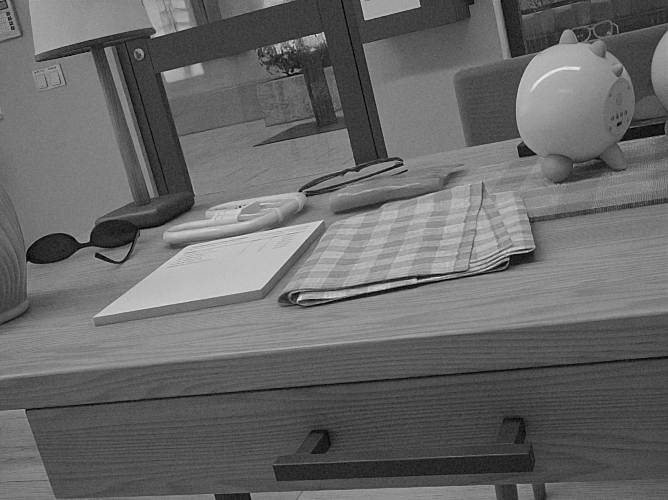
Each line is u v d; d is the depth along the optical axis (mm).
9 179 4075
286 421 597
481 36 3189
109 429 651
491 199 786
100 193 3934
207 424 620
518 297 557
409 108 3357
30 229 4123
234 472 625
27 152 3996
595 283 548
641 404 512
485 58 3208
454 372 536
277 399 594
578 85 771
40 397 653
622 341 496
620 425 520
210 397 612
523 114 803
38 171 4008
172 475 644
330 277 667
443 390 551
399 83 3340
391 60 3323
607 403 518
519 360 520
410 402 561
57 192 4009
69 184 3974
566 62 781
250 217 962
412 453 528
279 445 605
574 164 876
